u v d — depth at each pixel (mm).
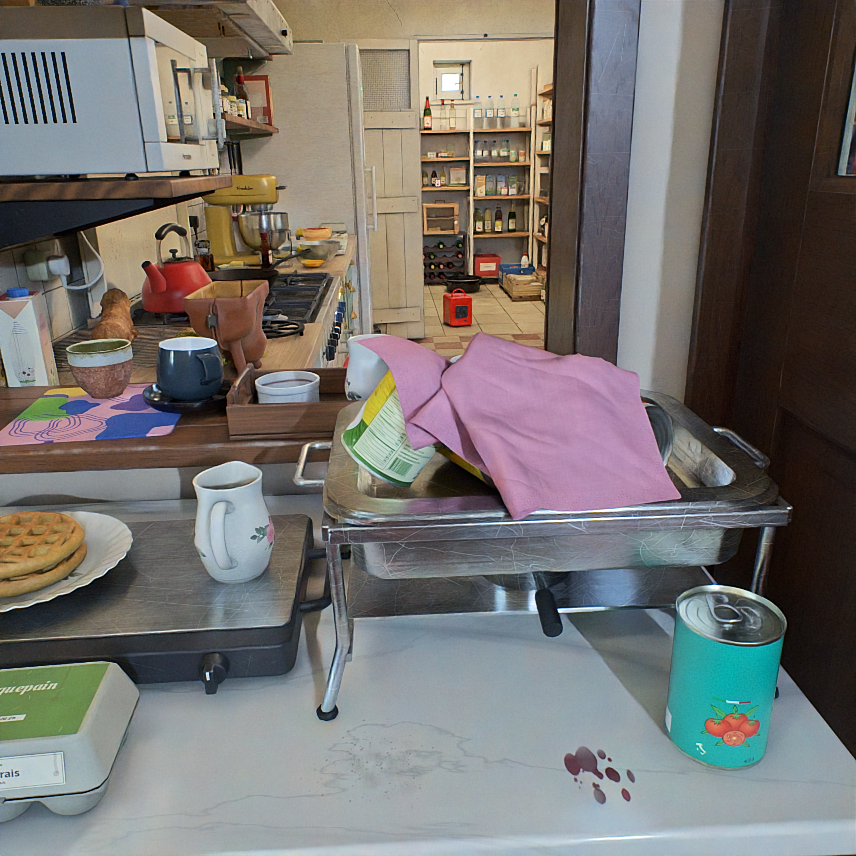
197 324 1310
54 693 542
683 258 949
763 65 865
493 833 505
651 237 939
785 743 576
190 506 997
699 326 964
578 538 574
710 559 588
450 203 7769
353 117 3990
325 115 3980
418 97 5111
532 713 612
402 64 5076
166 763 571
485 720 606
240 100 3365
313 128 3999
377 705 626
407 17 4983
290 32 2472
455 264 8253
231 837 508
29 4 1428
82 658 630
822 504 886
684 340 985
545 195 8052
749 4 843
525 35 5051
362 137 4149
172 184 1295
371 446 630
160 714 622
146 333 1751
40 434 966
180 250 2716
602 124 879
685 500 552
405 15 4979
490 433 564
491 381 599
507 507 537
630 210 927
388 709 621
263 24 1962
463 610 658
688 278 958
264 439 937
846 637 849
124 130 1293
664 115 892
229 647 637
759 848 510
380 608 664
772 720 600
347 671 668
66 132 1291
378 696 636
